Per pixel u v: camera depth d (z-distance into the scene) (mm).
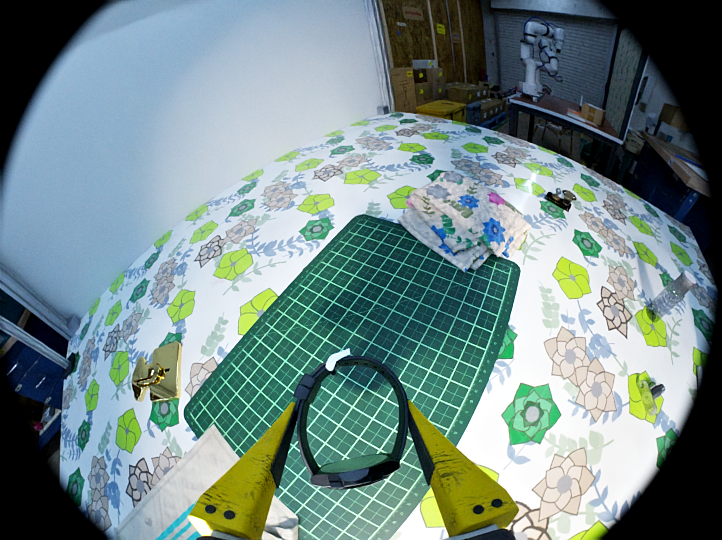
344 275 368
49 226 285
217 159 621
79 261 392
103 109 290
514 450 169
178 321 364
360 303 330
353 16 598
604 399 159
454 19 2583
